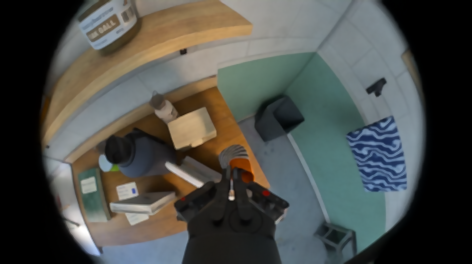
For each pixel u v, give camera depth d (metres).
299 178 1.366
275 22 0.360
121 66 0.121
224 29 0.163
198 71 0.452
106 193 0.336
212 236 0.056
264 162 1.385
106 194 0.334
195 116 0.428
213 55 0.411
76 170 0.313
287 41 0.496
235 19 0.173
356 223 0.667
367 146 0.381
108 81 0.123
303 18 0.366
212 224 0.085
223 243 0.051
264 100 1.226
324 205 1.176
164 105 0.357
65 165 0.270
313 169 1.246
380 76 0.344
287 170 1.384
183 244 0.946
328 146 0.945
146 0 0.137
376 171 0.336
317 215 1.212
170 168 0.275
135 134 0.245
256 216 0.094
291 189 1.310
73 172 0.301
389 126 0.250
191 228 0.079
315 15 0.356
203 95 0.555
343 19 0.378
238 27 0.169
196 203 0.115
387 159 0.272
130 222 0.321
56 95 0.077
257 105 1.269
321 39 0.565
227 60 0.472
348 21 0.358
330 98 0.768
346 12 0.330
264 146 1.448
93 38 0.075
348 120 0.676
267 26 0.370
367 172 0.393
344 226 0.842
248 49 0.460
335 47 0.543
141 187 0.387
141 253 0.772
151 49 0.132
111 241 0.248
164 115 0.377
